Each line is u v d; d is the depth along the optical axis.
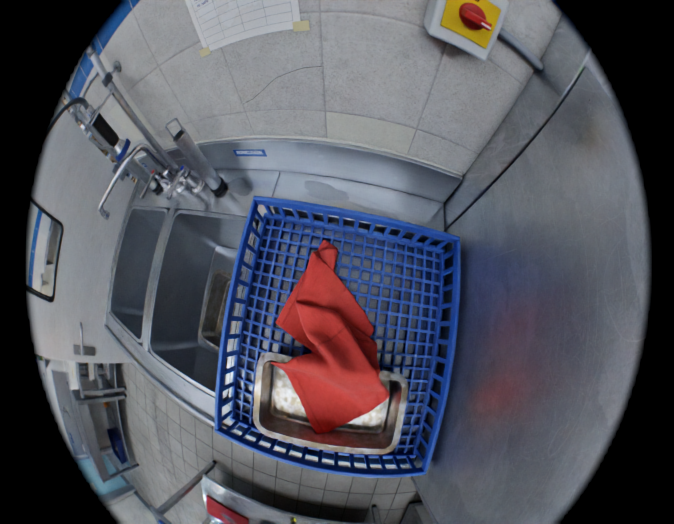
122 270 0.537
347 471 0.301
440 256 0.489
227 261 0.801
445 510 0.178
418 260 0.499
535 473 0.065
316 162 0.501
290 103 0.349
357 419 0.402
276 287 0.483
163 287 0.513
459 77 0.214
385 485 1.038
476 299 0.332
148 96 0.247
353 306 0.458
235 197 0.540
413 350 0.449
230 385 0.388
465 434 0.245
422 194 0.527
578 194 0.096
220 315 0.748
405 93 0.285
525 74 0.132
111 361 0.480
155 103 0.279
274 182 0.549
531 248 0.195
